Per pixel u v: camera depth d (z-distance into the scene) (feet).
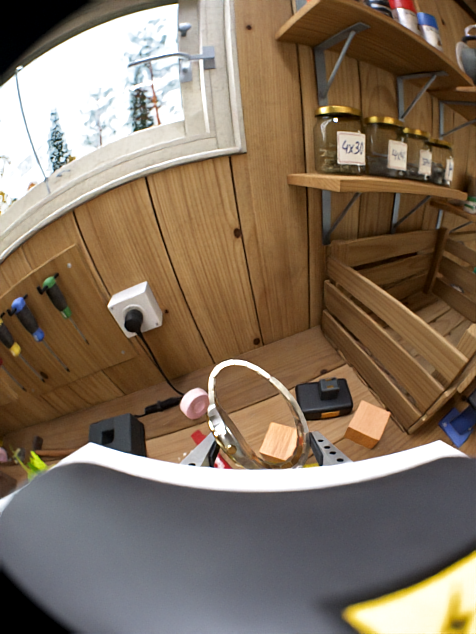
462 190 1.850
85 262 0.875
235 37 0.407
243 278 1.484
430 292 2.322
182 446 1.249
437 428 1.197
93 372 1.248
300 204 1.315
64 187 0.624
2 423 0.797
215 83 0.669
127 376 1.492
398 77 0.781
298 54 0.596
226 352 1.833
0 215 0.409
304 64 0.653
